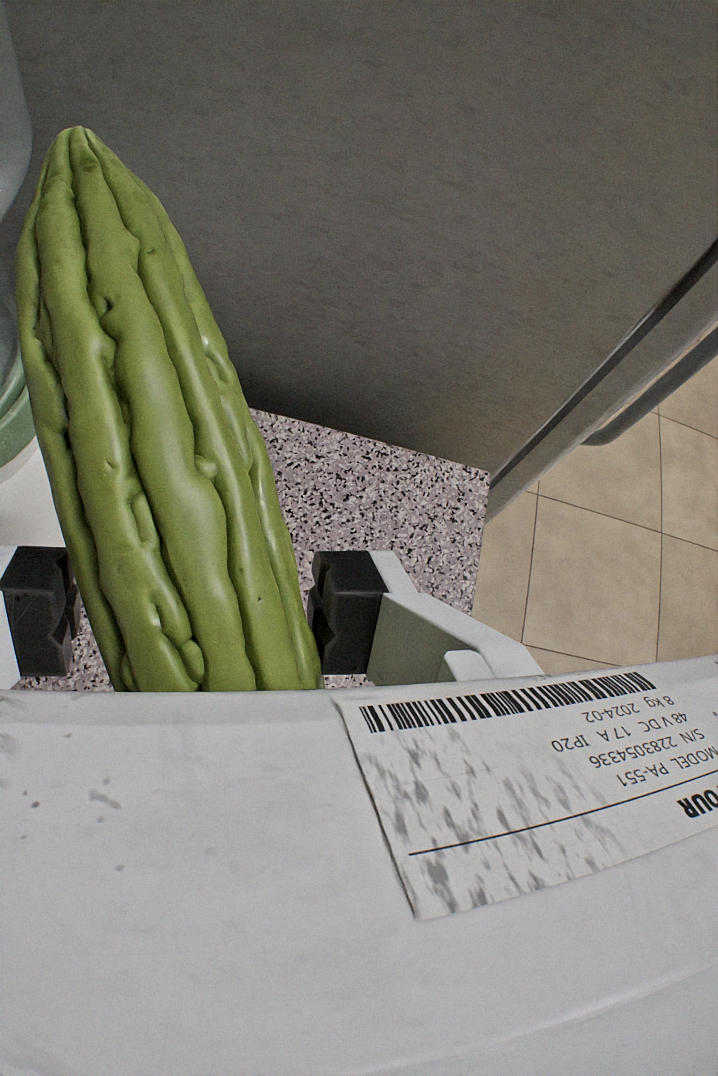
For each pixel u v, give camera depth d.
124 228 0.084
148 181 0.334
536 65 0.213
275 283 0.410
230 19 0.221
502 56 0.214
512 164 0.271
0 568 0.086
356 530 0.449
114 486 0.079
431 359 0.454
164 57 0.246
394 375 0.487
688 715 0.058
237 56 0.242
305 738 0.052
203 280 0.421
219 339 0.092
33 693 0.053
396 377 0.489
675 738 0.055
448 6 0.197
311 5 0.209
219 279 0.417
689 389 1.642
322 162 0.300
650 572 1.416
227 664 0.084
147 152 0.311
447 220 0.321
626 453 1.523
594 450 1.509
